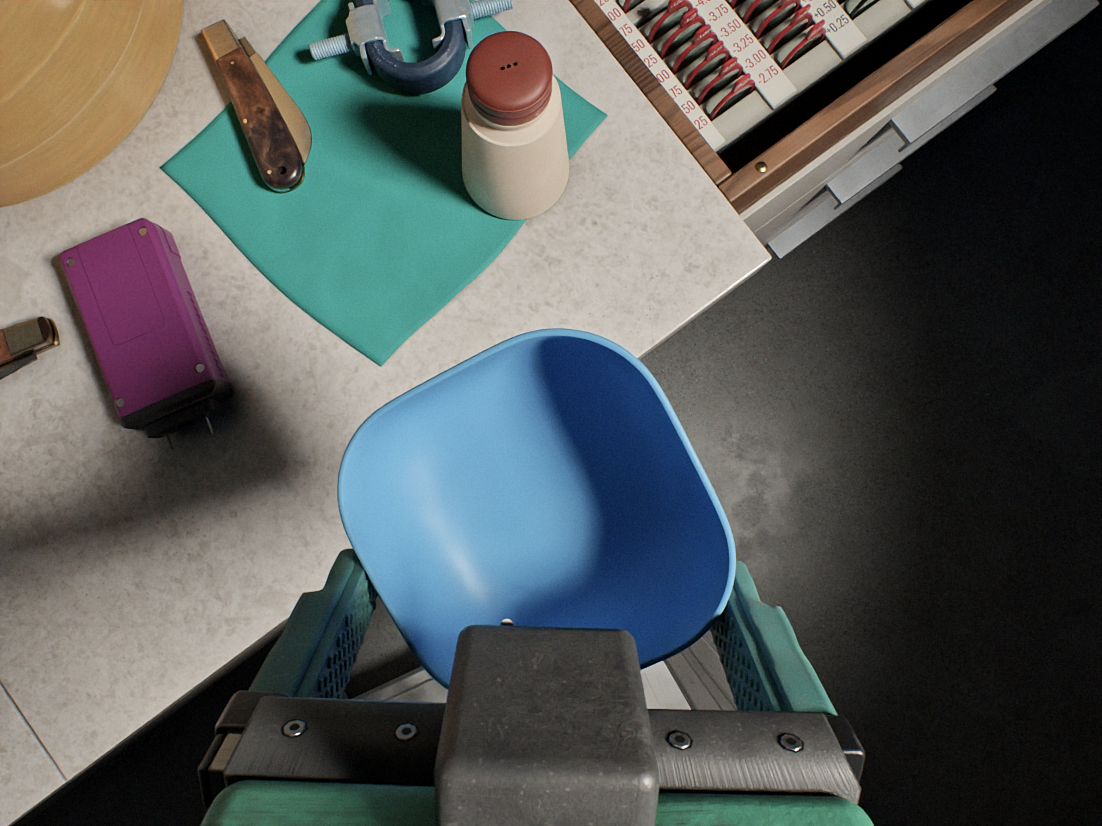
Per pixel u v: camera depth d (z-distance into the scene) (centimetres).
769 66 50.7
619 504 24.1
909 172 136.0
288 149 41.5
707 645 66.2
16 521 41.7
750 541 131.6
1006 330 133.9
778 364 133.7
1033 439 132.6
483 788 10.1
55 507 41.8
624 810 10.2
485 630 13.0
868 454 132.5
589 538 24.4
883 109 53.9
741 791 12.7
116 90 40.3
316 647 17.8
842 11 51.0
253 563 41.5
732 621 19.8
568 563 24.6
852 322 134.1
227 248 42.7
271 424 42.0
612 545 24.3
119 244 39.9
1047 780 128.6
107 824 128.6
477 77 31.9
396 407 20.7
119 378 39.4
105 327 39.6
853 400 133.2
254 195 42.9
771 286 134.6
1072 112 136.6
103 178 43.0
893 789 128.6
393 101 43.2
